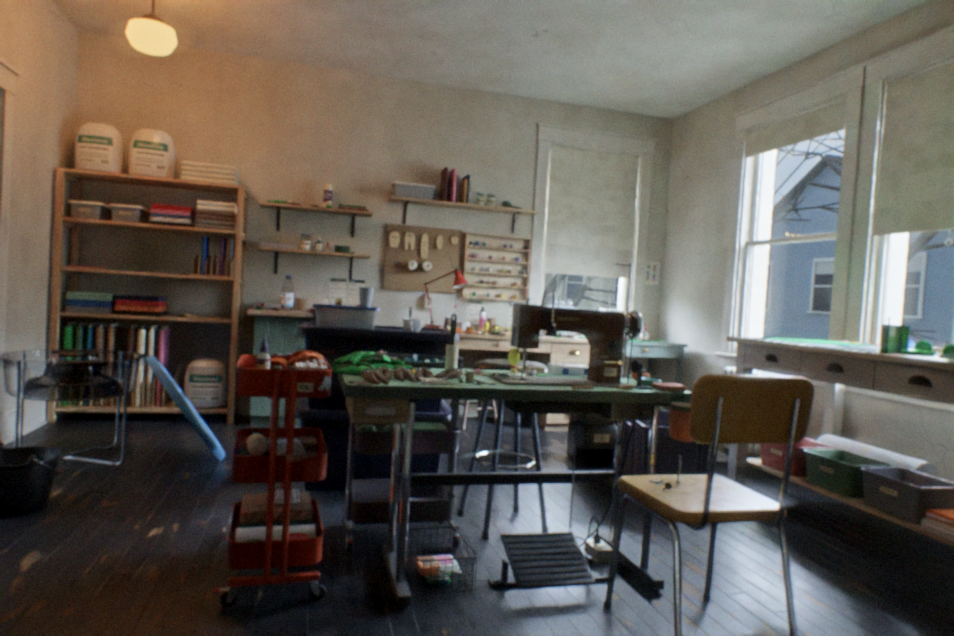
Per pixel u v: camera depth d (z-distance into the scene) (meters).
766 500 1.974
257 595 2.122
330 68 5.122
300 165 5.098
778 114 4.539
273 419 2.041
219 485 3.247
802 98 4.322
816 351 3.021
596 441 2.362
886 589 2.473
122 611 1.968
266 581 2.056
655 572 2.501
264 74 4.998
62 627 1.859
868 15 3.695
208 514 2.833
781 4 3.627
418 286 5.360
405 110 5.289
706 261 5.310
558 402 2.257
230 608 2.026
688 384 5.470
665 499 1.920
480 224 5.496
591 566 2.389
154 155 4.503
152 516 2.769
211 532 2.631
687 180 5.640
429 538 2.709
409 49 4.629
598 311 2.317
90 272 4.753
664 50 4.371
